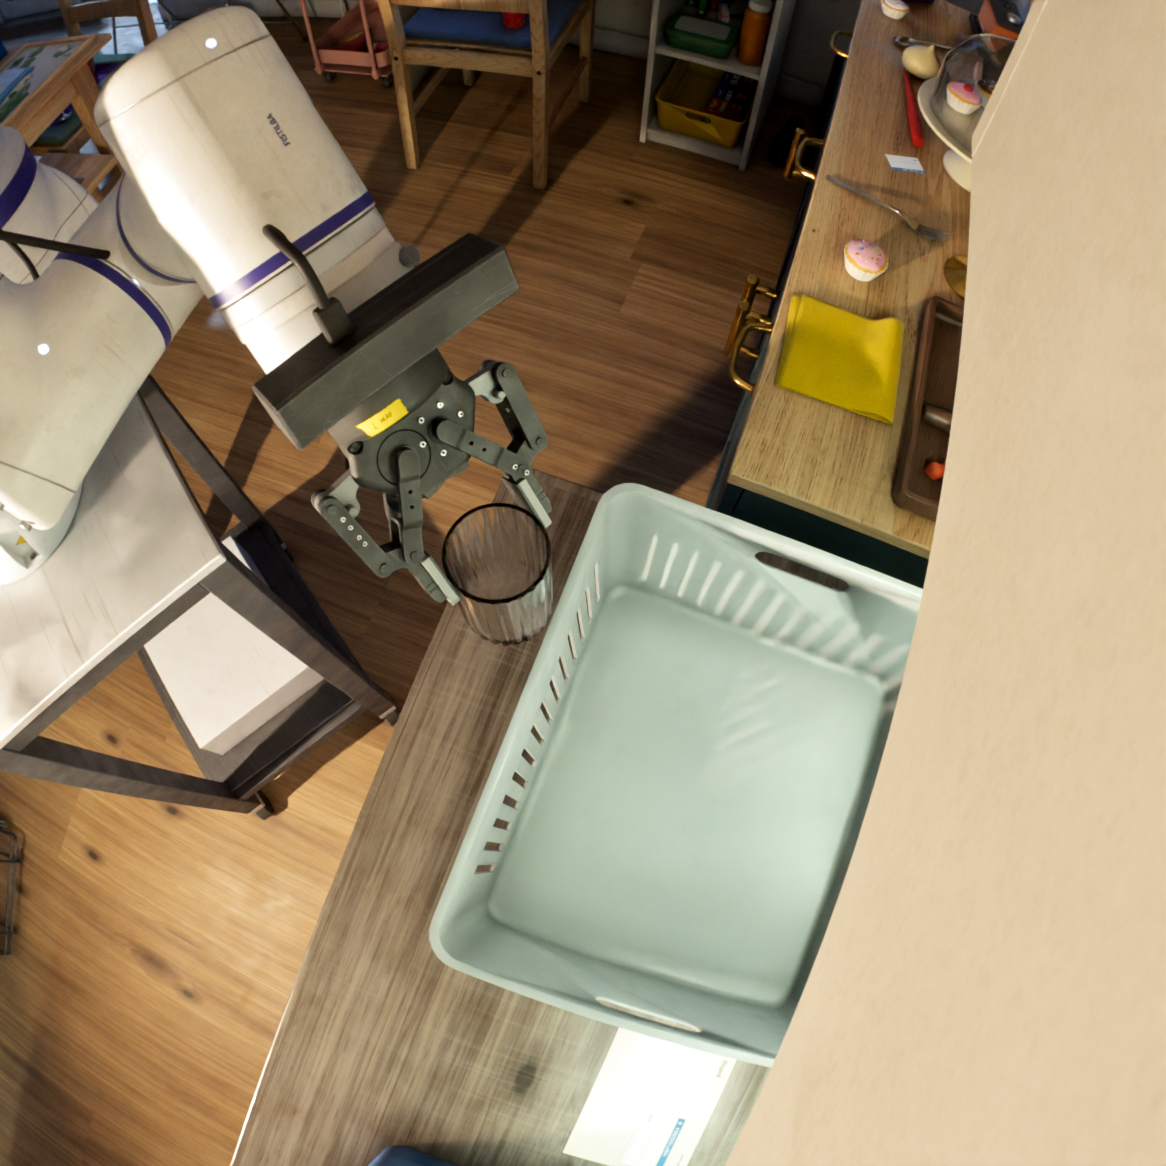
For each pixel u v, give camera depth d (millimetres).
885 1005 120
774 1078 151
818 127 2178
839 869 620
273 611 863
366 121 2155
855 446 863
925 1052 98
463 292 331
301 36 2314
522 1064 573
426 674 683
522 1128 552
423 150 2100
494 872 603
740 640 693
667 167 2080
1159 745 76
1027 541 138
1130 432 104
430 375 402
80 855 1444
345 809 1509
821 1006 148
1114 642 95
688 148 2099
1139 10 104
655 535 602
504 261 335
